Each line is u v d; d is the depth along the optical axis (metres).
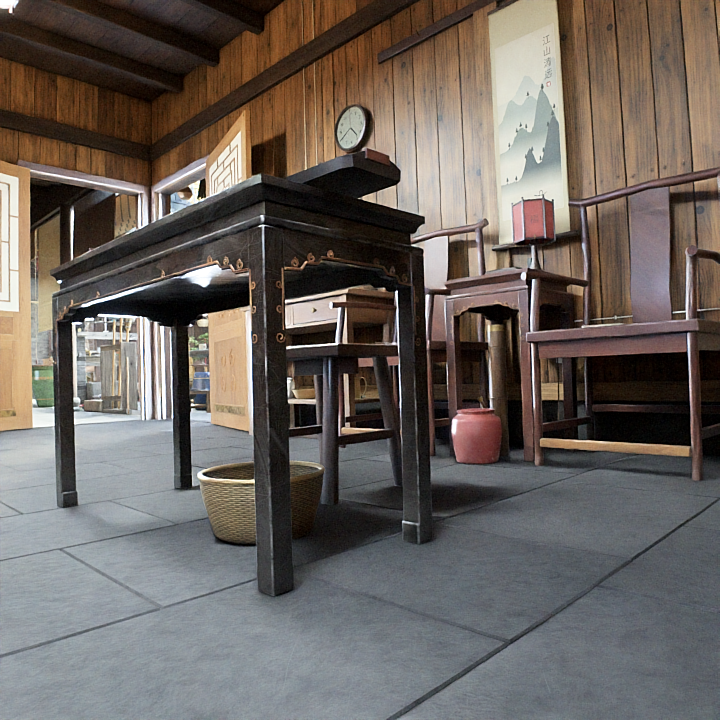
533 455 2.225
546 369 2.698
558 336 2.064
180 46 4.407
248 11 4.125
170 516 1.511
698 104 2.228
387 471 2.131
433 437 2.483
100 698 0.636
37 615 0.870
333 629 0.807
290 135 4.009
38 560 1.148
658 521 1.304
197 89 4.890
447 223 3.086
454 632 0.785
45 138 4.812
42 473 2.285
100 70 4.880
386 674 0.679
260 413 0.950
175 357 1.908
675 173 2.294
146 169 5.446
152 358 5.401
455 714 0.591
